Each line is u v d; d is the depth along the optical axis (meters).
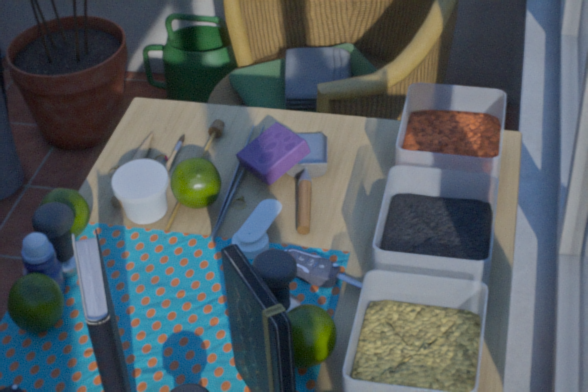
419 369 1.093
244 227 1.341
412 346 1.121
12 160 2.890
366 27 2.730
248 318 1.054
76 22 2.885
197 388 1.046
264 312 0.991
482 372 1.165
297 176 1.461
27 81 2.882
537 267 1.734
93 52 3.006
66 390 1.164
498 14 3.009
